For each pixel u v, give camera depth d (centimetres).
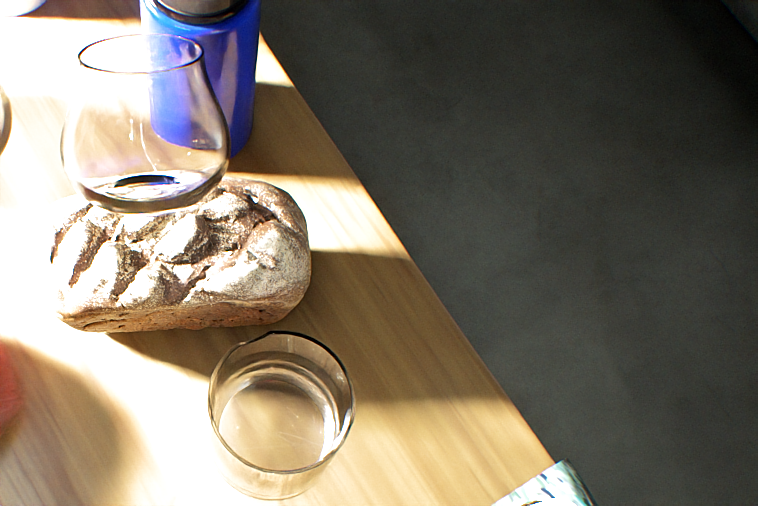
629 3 187.6
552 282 173.2
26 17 79.0
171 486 69.0
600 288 172.7
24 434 70.1
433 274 173.9
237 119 70.5
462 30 186.6
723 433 165.7
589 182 178.0
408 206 177.4
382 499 68.5
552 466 68.7
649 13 186.9
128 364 71.3
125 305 63.2
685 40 185.3
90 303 63.4
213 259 62.7
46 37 78.5
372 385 70.6
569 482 68.5
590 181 178.1
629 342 170.1
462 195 177.8
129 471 69.3
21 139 76.2
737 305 171.5
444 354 71.2
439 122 181.6
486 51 185.4
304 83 184.2
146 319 67.3
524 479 68.7
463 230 176.0
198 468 69.3
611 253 174.4
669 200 176.9
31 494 69.0
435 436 69.6
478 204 177.2
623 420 166.5
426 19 187.4
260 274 62.6
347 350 71.3
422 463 69.1
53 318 72.3
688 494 163.1
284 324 71.9
